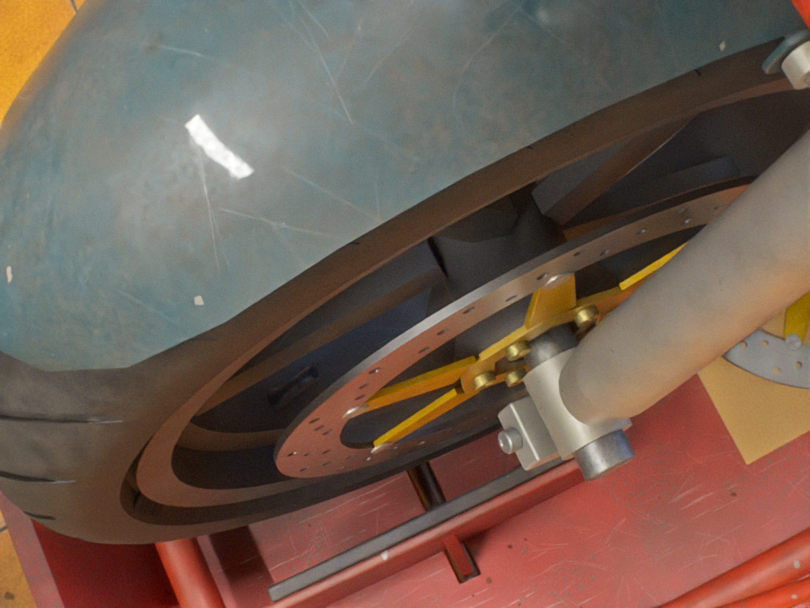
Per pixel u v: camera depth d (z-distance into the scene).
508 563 0.922
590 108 0.343
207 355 0.413
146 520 0.628
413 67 0.332
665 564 0.912
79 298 0.373
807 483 0.918
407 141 0.339
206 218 0.350
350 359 0.807
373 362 0.499
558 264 0.487
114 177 0.353
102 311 0.373
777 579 0.872
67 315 0.378
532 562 0.921
